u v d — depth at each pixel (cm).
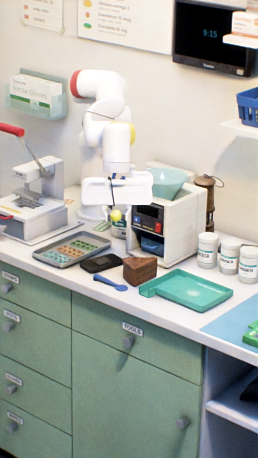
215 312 273.4
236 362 282.8
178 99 323.5
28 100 360.0
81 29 341.7
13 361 325.1
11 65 371.9
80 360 302.1
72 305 296.9
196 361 269.4
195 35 305.5
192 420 277.3
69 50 349.6
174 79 322.2
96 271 295.3
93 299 289.8
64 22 347.2
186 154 328.2
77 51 347.2
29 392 324.3
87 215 335.3
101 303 288.0
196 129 322.3
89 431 309.5
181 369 274.2
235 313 272.7
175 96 324.0
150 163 334.8
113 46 335.4
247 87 304.1
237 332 262.5
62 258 303.7
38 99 356.3
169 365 276.9
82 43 344.4
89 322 294.1
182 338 270.3
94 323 292.7
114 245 315.1
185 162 329.5
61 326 303.3
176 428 282.7
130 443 298.1
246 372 289.5
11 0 361.5
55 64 356.3
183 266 301.3
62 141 365.8
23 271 307.6
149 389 285.3
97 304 289.3
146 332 279.1
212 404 274.4
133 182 265.6
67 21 346.1
